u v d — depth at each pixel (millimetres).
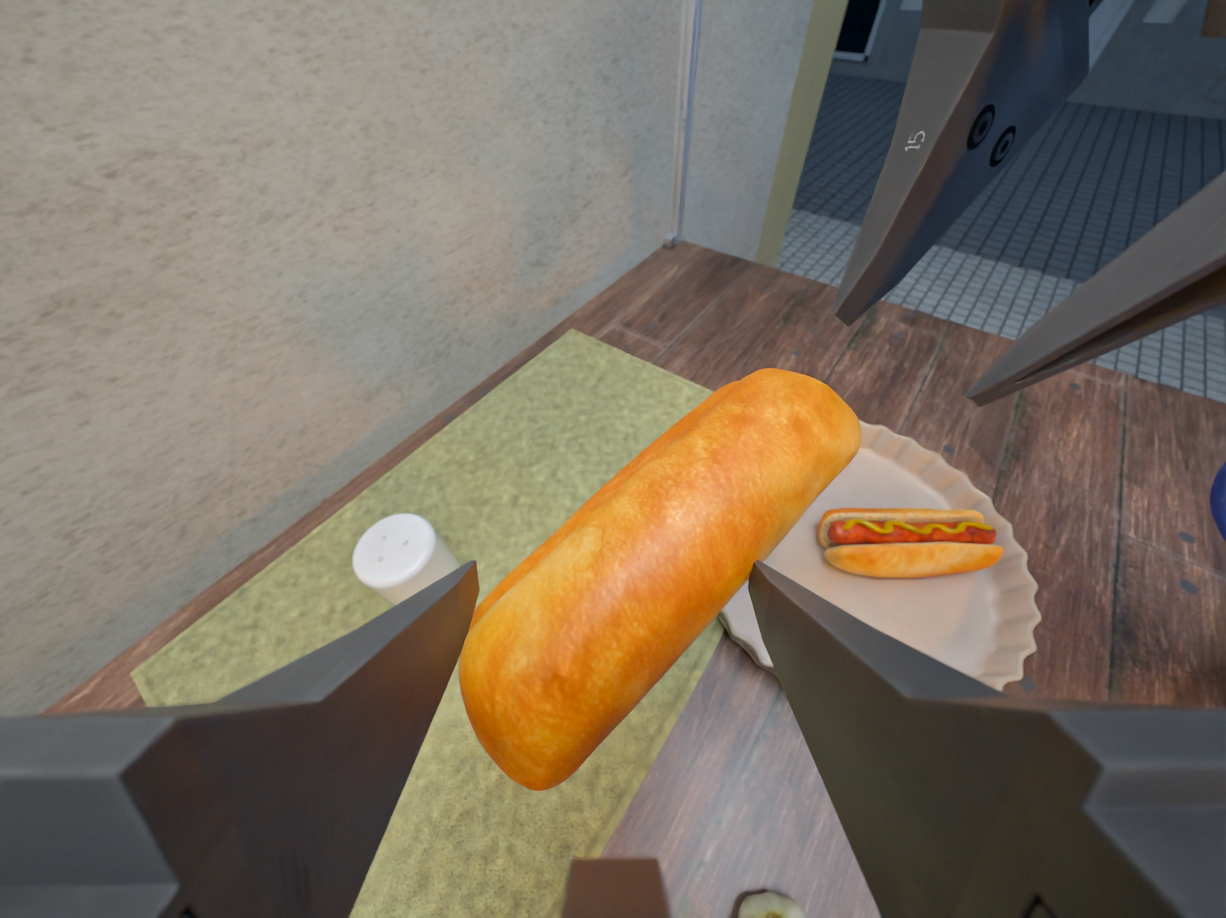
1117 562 408
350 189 570
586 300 1066
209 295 512
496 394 574
